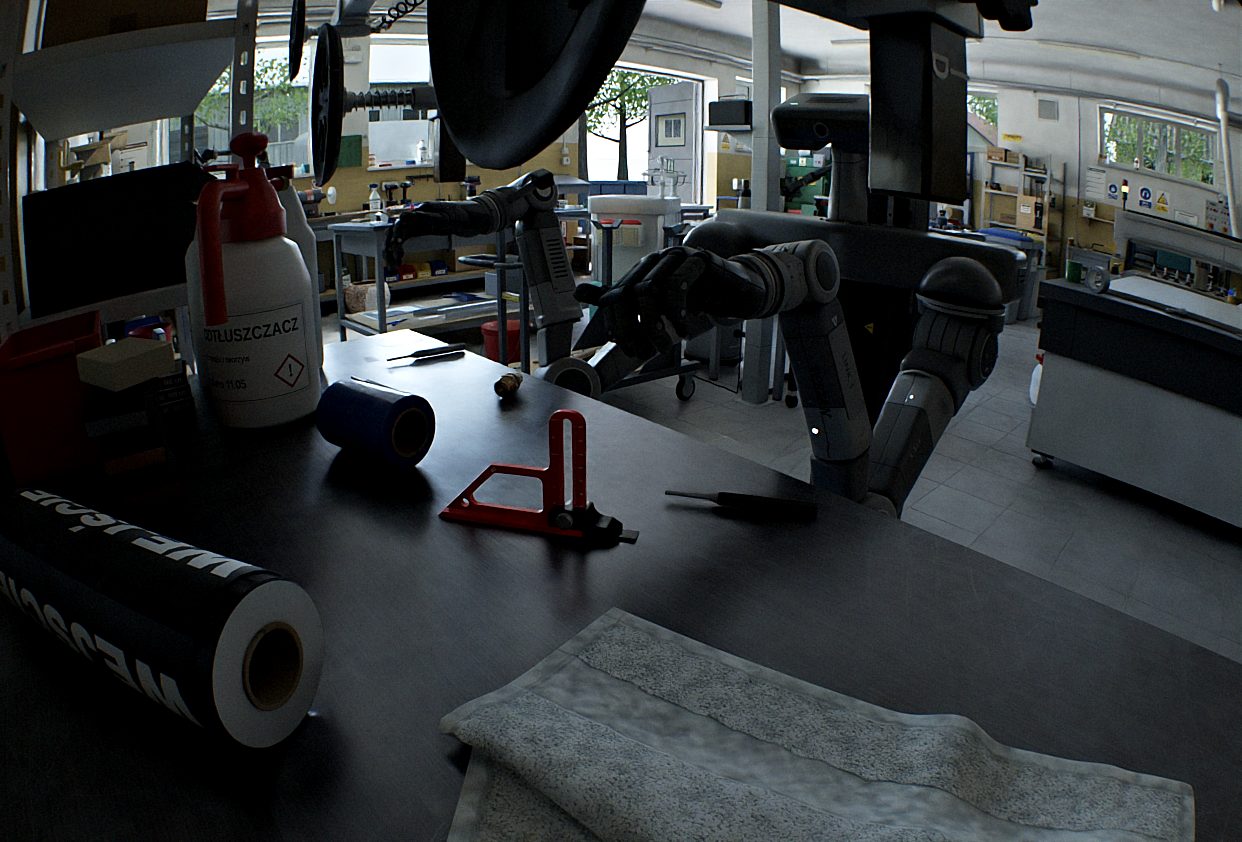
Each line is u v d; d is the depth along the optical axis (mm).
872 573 444
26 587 287
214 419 725
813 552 473
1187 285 3975
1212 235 3767
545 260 997
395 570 448
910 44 262
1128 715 279
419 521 513
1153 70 4816
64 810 211
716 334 3720
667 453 641
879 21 273
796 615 404
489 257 3008
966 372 795
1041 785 246
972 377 800
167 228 874
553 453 485
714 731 309
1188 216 5642
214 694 243
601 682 344
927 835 215
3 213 641
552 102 213
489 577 444
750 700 329
